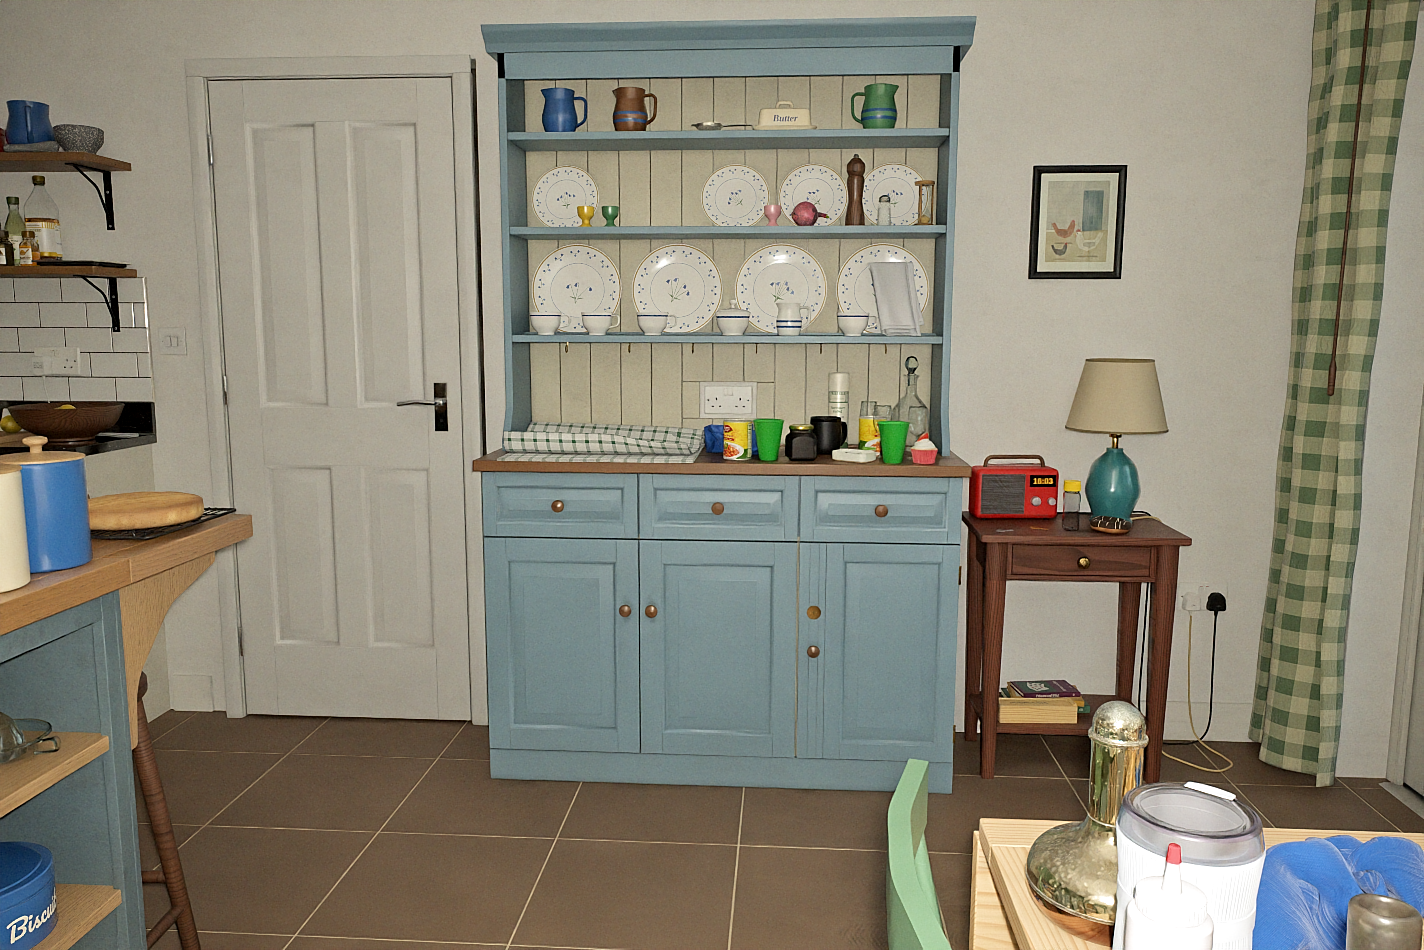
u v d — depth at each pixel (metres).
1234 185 2.998
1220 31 2.944
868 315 2.952
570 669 2.860
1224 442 3.099
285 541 3.305
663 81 3.050
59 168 3.158
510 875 2.419
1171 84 2.972
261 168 3.150
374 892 2.345
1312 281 2.814
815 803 2.786
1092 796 0.893
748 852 2.528
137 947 1.600
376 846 2.551
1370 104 2.663
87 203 3.240
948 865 2.469
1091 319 3.077
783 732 2.841
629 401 3.187
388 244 3.152
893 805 0.876
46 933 1.445
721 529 2.776
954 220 2.847
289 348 3.217
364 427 3.232
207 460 3.328
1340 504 2.733
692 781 2.889
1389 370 2.799
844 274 3.068
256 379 3.234
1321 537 2.817
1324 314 2.748
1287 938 0.818
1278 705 2.921
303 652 3.348
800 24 2.762
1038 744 3.182
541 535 2.813
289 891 2.348
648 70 2.849
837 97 3.022
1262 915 0.836
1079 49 2.976
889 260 3.069
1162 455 3.117
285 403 3.247
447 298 3.158
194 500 1.724
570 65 2.862
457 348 3.177
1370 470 2.838
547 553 2.819
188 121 3.123
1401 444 2.823
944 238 2.889
